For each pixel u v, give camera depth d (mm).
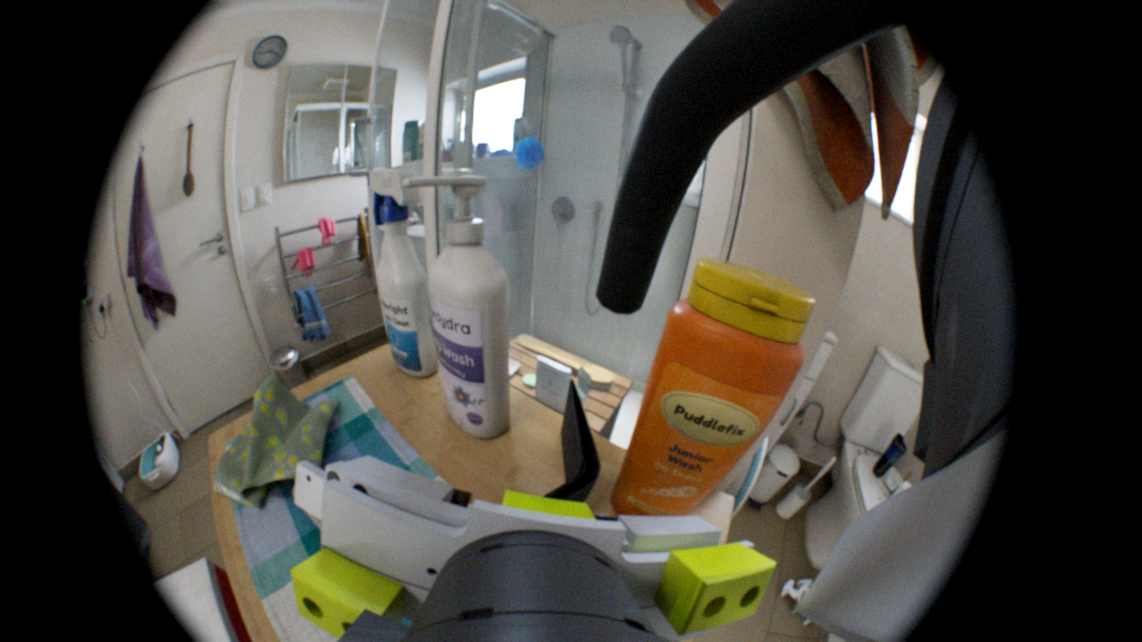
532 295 1615
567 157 1192
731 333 105
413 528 58
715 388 116
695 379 121
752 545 79
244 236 831
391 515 59
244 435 183
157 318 394
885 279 537
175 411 519
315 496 72
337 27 637
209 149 437
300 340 1314
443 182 168
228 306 842
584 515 71
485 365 226
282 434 196
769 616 412
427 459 239
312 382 300
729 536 762
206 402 744
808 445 926
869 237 545
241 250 833
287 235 1004
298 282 1214
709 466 135
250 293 948
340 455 217
